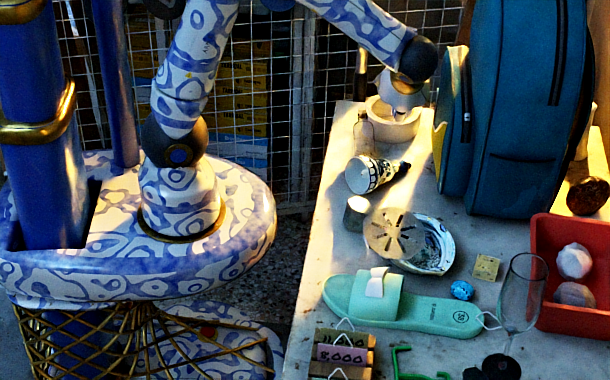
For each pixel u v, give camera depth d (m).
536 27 1.298
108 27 1.432
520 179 1.413
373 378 1.240
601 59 1.977
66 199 1.422
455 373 1.251
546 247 1.444
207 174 1.463
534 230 1.384
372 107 1.701
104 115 2.549
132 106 1.555
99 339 1.664
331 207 1.526
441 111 1.468
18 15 1.198
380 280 1.294
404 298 1.340
